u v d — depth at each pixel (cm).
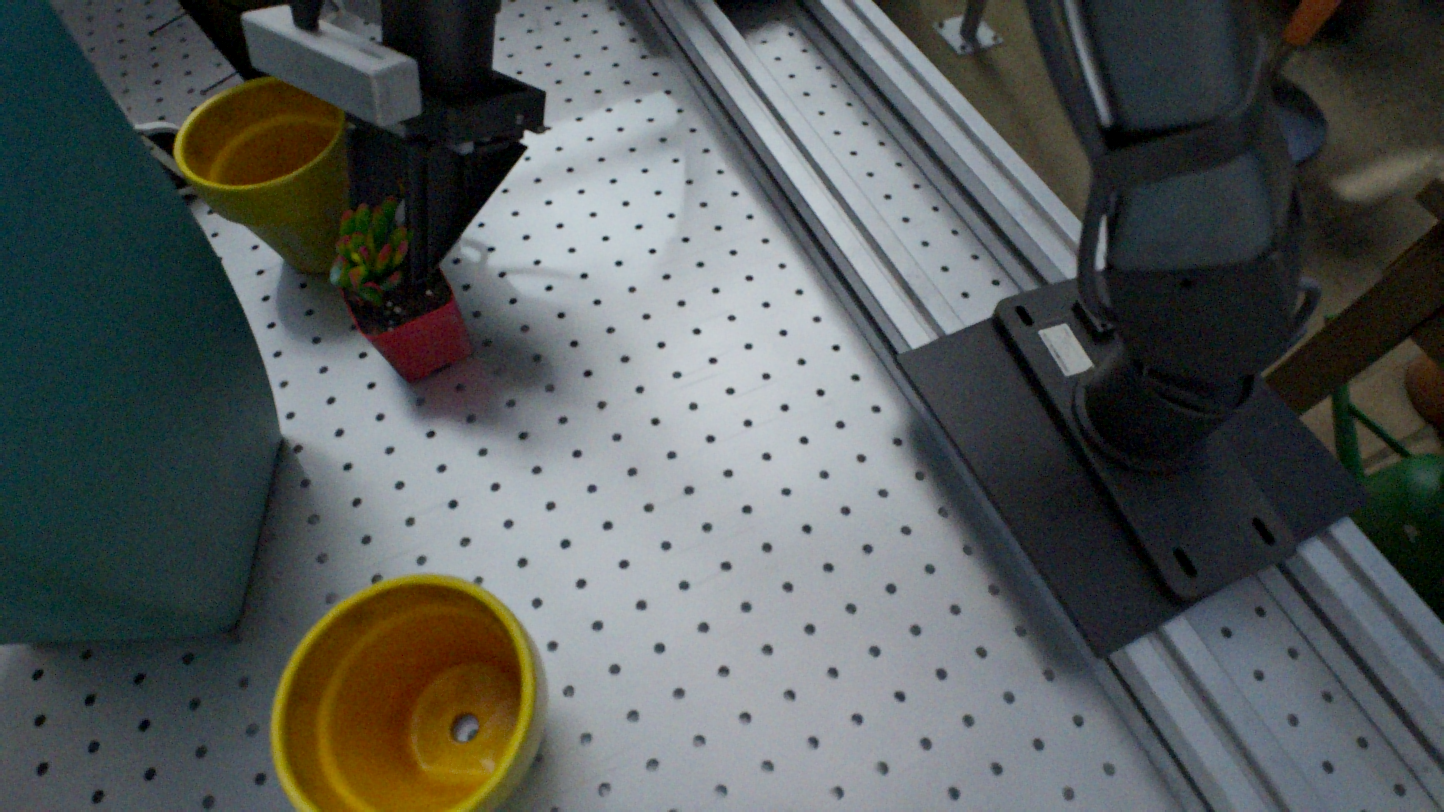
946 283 51.4
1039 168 174.2
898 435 45.7
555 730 37.4
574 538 42.4
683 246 52.9
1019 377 42.3
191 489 33.2
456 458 44.7
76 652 38.9
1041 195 50.1
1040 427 40.8
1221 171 24.8
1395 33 202.6
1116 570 36.9
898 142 58.2
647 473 44.3
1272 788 32.9
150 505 30.0
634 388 47.2
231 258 52.1
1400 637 35.9
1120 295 30.8
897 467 44.7
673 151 57.5
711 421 46.1
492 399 46.7
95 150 27.0
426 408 46.4
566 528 42.6
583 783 36.3
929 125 53.5
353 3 45.7
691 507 43.3
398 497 43.5
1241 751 33.9
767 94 54.8
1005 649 39.5
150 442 30.0
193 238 33.1
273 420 42.9
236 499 38.1
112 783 35.9
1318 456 40.0
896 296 45.8
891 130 58.2
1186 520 37.1
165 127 51.6
